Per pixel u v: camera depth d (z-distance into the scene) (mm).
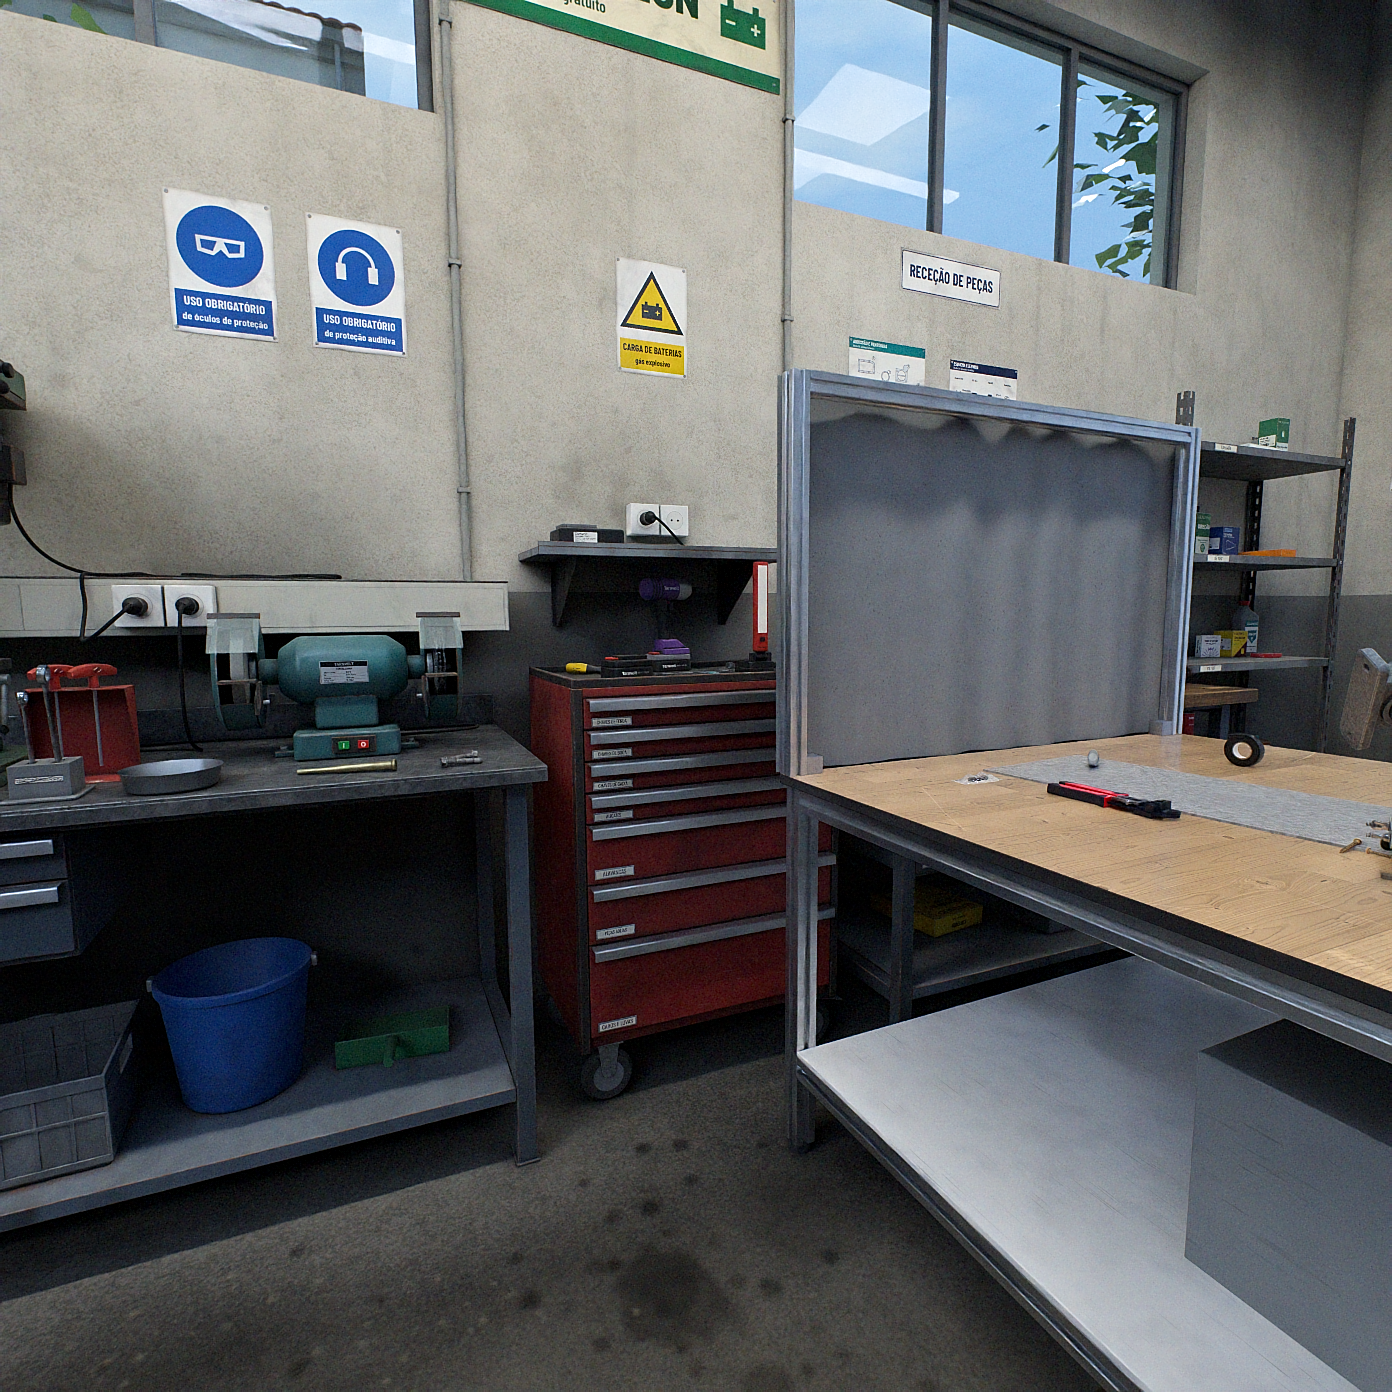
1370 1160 862
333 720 1569
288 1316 1247
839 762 1641
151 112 1639
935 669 1721
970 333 2549
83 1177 1321
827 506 1570
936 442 1665
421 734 1857
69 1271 1336
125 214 1639
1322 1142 905
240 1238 1404
